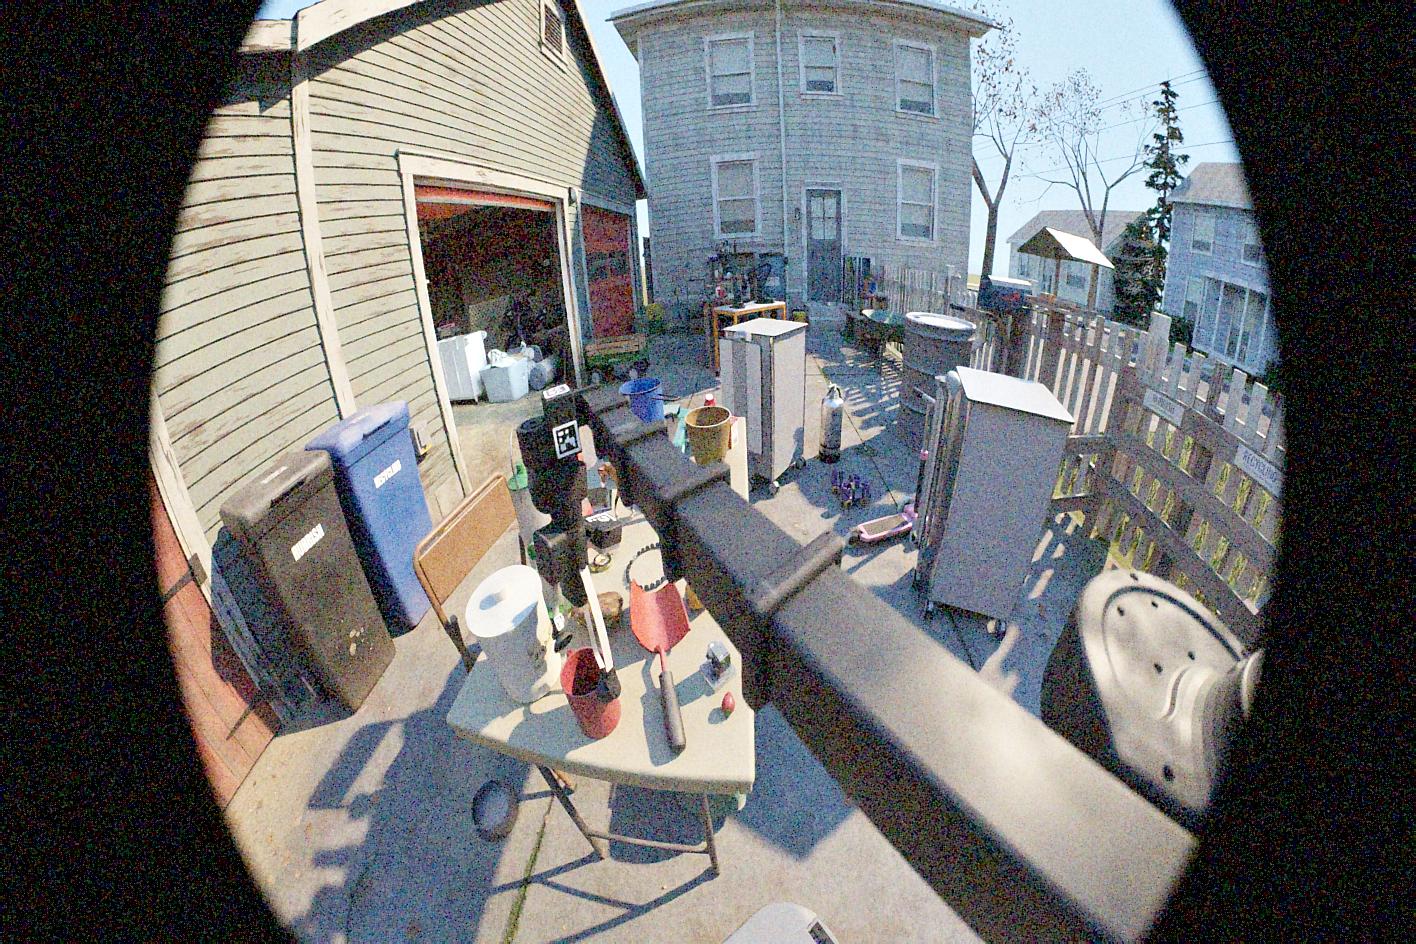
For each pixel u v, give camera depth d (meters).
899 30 5.341
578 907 0.709
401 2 1.151
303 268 1.090
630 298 7.223
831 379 4.383
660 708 0.540
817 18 5.495
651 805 0.975
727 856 0.844
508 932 0.614
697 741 0.492
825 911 0.689
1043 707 0.111
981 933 0.060
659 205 7.249
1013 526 1.136
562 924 0.665
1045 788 0.063
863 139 6.341
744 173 6.976
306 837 0.564
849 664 0.114
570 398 0.379
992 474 1.140
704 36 5.843
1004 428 1.070
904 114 5.987
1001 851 0.057
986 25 4.563
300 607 0.828
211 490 0.641
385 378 1.743
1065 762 0.066
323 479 0.972
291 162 0.891
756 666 0.142
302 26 0.626
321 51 0.865
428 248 7.447
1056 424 0.949
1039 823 0.057
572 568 0.430
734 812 0.903
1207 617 0.072
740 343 2.108
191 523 0.525
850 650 0.119
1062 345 1.893
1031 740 0.075
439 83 1.829
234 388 0.760
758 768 1.063
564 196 4.021
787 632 0.129
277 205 0.867
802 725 0.129
